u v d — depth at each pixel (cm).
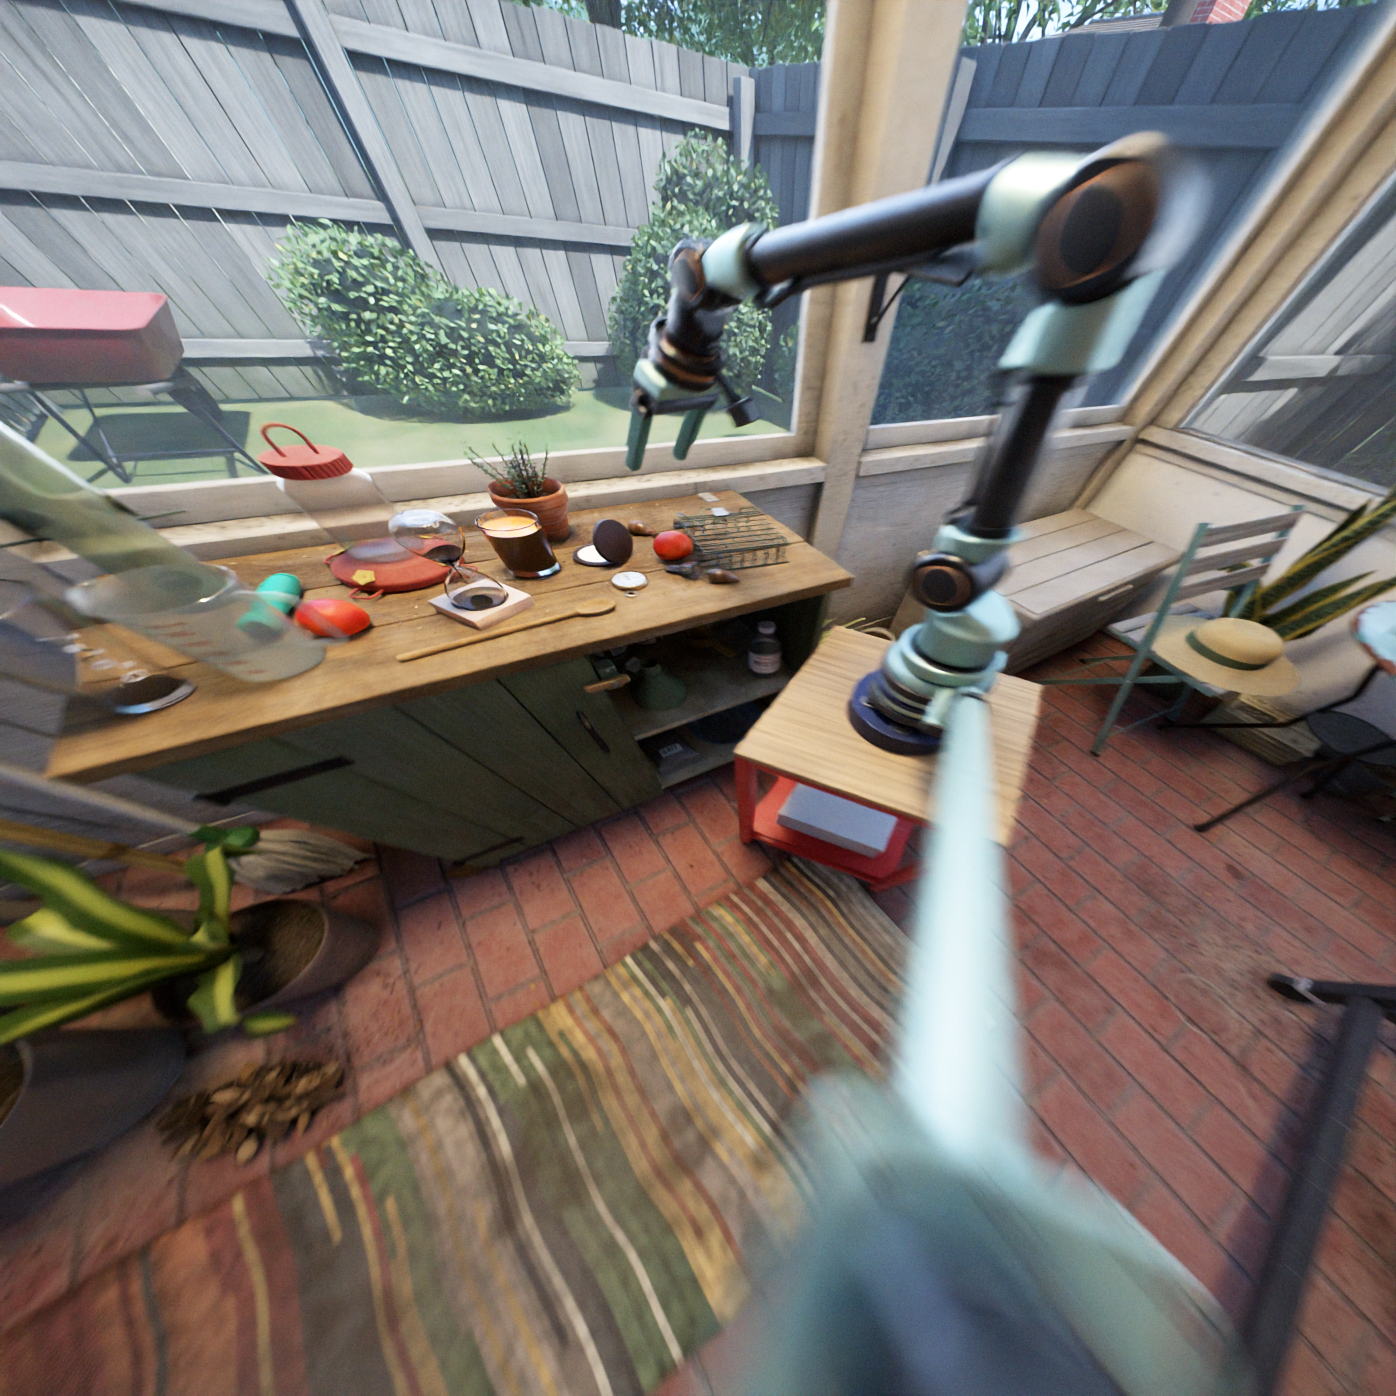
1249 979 105.2
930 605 44.5
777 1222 72.1
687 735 125.8
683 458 59.1
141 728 41.8
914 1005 12.3
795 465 93.3
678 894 105.0
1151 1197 78.9
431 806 70.0
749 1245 70.3
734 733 127.2
